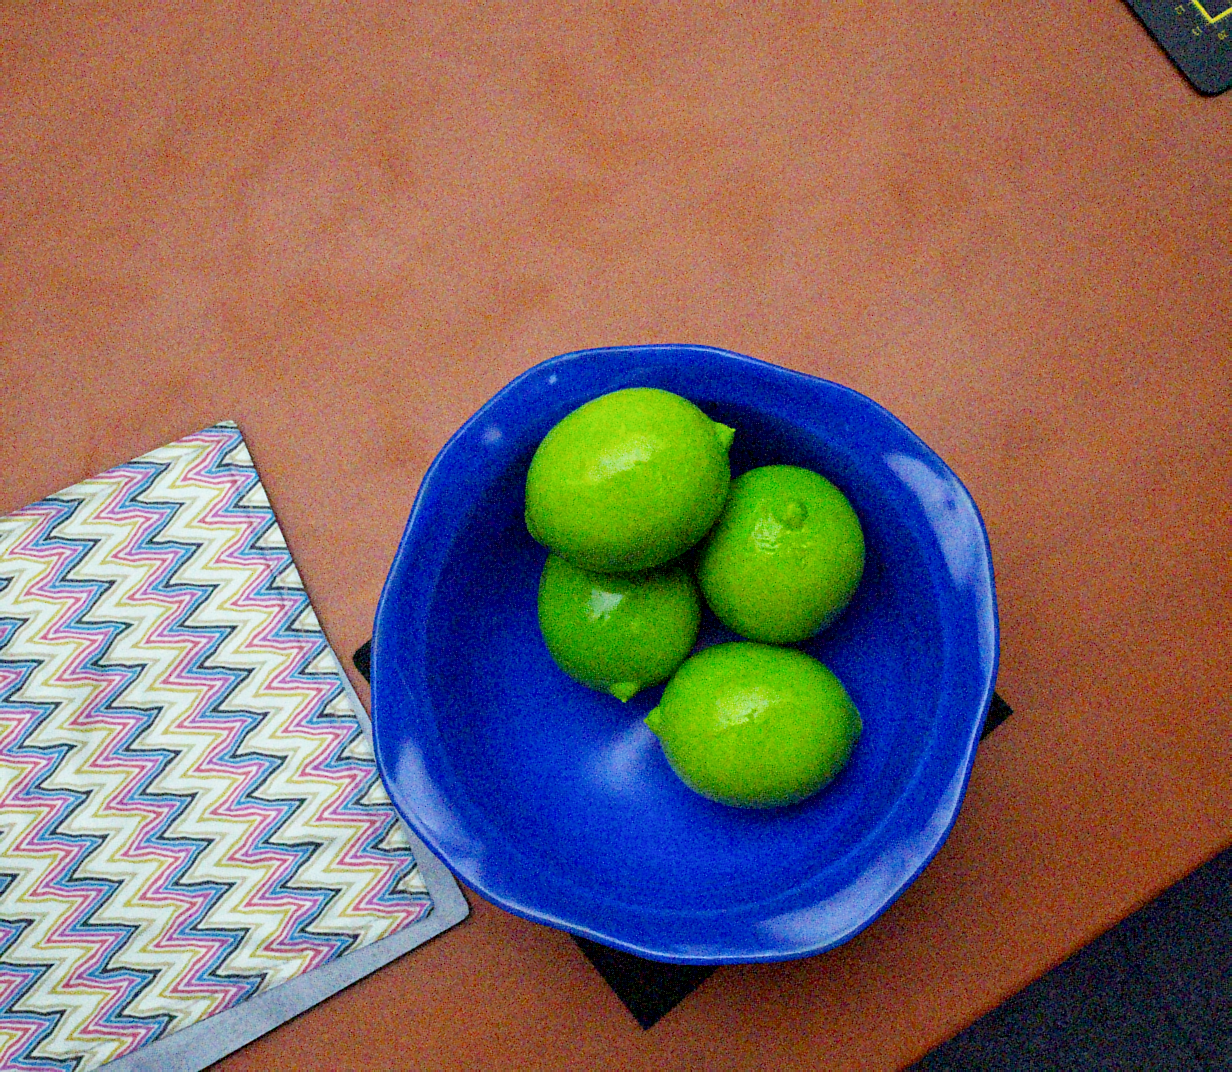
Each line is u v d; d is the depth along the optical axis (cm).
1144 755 55.5
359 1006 54.2
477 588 52.9
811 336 59.0
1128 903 54.5
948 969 54.1
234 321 59.5
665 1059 53.7
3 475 58.4
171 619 56.7
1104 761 55.5
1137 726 55.7
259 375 59.1
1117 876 54.7
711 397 50.1
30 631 56.7
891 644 52.7
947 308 59.1
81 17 62.3
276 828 55.0
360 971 54.1
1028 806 55.2
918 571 49.7
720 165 60.5
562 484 47.0
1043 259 59.5
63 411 58.9
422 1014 54.1
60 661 56.4
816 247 59.7
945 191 60.1
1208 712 55.8
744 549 48.8
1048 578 56.9
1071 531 57.3
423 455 58.3
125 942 54.3
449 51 61.7
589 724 54.6
